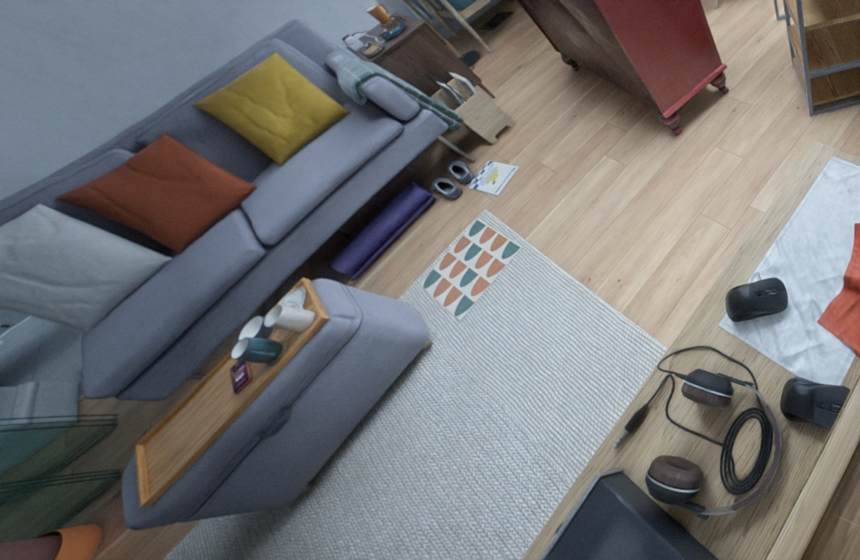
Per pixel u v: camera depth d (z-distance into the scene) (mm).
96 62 1261
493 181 1895
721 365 508
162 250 1390
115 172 1222
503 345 1417
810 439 450
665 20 1456
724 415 476
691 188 1686
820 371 487
